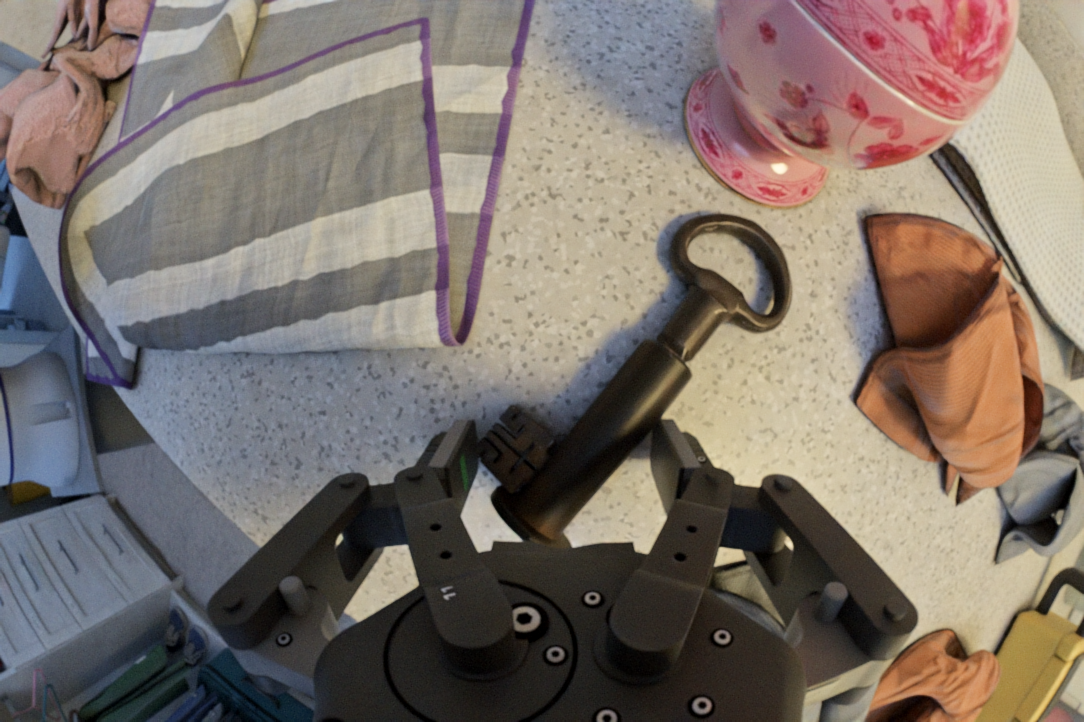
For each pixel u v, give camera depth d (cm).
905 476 14.1
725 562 14.9
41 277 130.3
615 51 15.4
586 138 15.5
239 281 16.3
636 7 15.3
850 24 5.1
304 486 16.4
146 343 15.6
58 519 84.3
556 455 13.5
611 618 5.2
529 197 15.6
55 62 11.5
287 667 5.2
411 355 16.0
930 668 11.3
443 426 15.9
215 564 116.0
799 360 14.7
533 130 15.6
